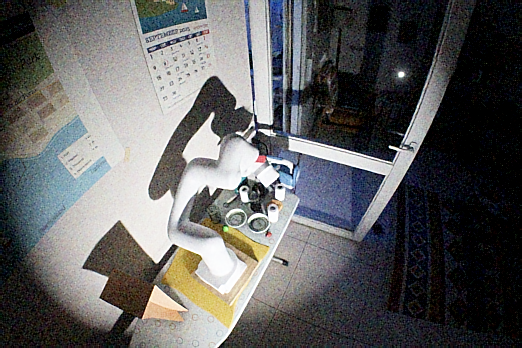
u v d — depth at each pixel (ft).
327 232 5.672
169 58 1.798
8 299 0.826
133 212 1.977
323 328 3.871
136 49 1.468
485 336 2.754
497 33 4.101
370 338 3.540
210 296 2.177
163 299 1.619
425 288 4.085
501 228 4.712
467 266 4.189
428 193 6.258
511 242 4.257
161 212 2.378
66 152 1.205
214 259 1.789
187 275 2.367
